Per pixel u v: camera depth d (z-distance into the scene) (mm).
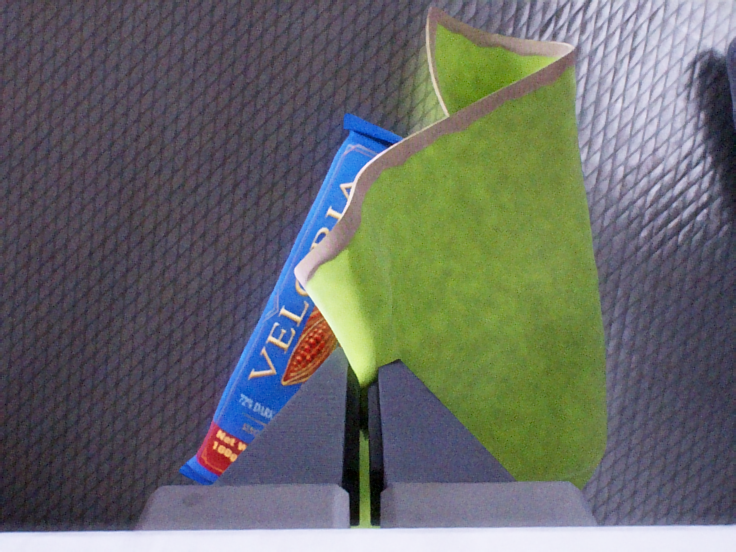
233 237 155
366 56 150
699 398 156
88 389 160
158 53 151
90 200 155
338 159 133
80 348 159
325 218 132
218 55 151
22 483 163
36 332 159
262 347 136
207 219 155
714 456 157
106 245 156
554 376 132
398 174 113
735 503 158
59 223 156
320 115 152
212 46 151
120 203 155
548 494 55
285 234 155
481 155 125
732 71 140
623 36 148
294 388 135
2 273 158
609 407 157
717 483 158
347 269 91
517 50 147
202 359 159
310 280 96
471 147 124
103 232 156
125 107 153
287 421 76
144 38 151
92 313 158
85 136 154
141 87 152
